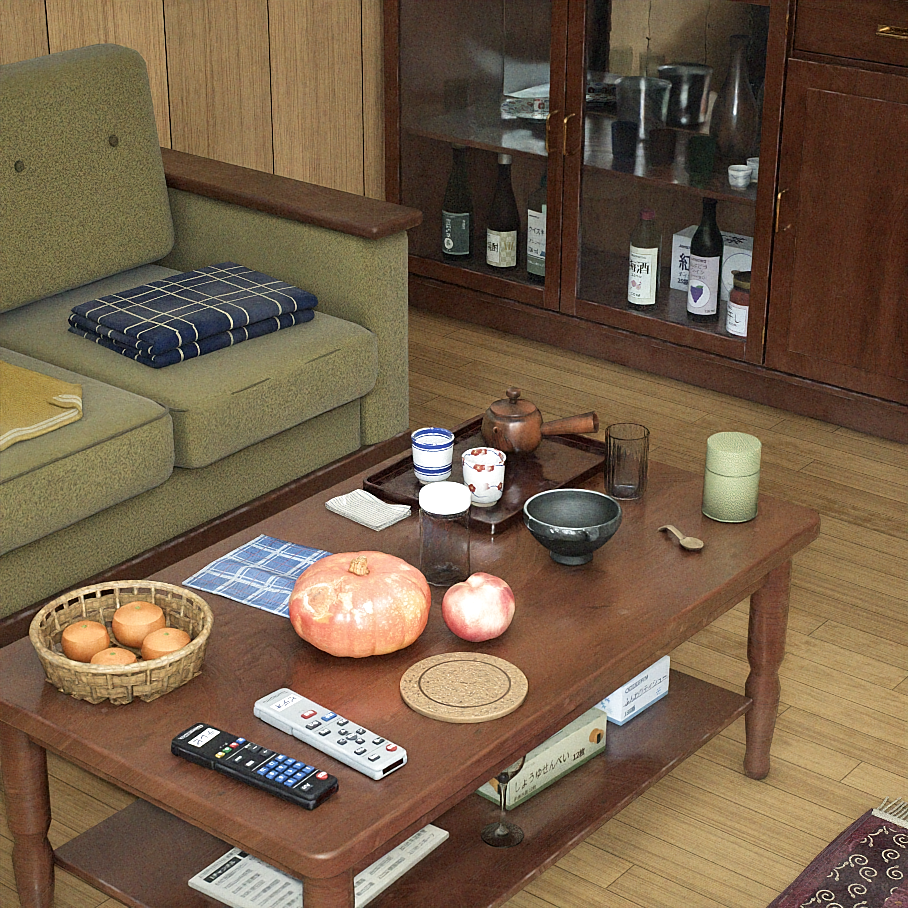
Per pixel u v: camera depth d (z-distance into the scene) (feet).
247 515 11.581
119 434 10.403
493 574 8.826
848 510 12.800
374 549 9.047
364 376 11.880
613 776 9.076
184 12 13.876
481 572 8.294
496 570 8.862
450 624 8.191
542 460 9.921
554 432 9.853
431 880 8.345
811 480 13.224
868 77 12.868
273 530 9.222
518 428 9.800
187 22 13.923
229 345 11.443
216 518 11.421
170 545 11.123
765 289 13.890
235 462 11.451
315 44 15.029
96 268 12.263
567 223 14.812
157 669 7.752
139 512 10.923
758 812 9.661
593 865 9.255
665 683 9.698
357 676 8.001
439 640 8.275
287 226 12.216
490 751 7.530
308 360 11.484
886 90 12.817
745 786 9.868
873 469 13.393
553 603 8.579
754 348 14.109
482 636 8.169
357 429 12.283
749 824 9.568
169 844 8.573
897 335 13.328
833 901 8.981
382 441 12.458
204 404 10.864
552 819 8.759
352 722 7.562
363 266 11.920
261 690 7.897
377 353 12.194
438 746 7.525
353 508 9.420
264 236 12.354
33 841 8.335
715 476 9.258
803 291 13.683
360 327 11.924
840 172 13.204
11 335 11.693
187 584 8.702
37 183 11.826
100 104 12.138
